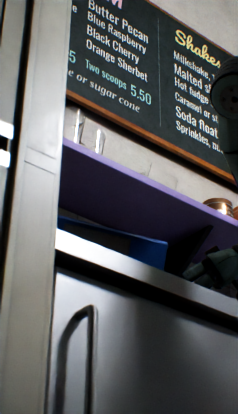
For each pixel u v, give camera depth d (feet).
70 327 3.562
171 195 6.374
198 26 9.733
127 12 8.529
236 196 8.593
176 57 8.794
